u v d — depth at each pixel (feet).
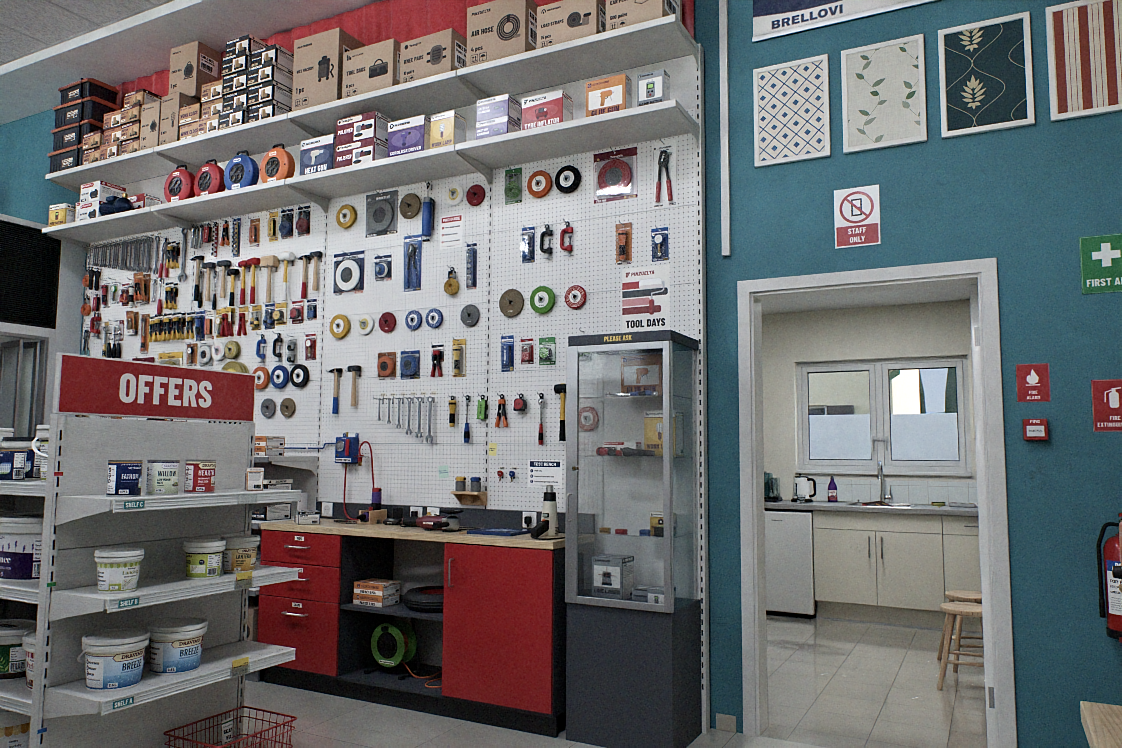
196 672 9.167
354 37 17.693
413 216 16.229
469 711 13.221
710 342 13.521
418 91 15.288
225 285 18.695
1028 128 11.605
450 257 15.789
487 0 16.109
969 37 12.018
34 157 23.310
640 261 13.913
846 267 12.608
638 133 13.698
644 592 12.483
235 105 17.398
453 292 15.544
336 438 16.482
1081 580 10.859
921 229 12.152
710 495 13.303
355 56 15.907
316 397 17.101
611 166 14.234
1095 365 10.990
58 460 8.711
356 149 15.796
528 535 13.487
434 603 13.794
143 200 19.494
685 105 13.771
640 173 14.053
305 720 13.190
